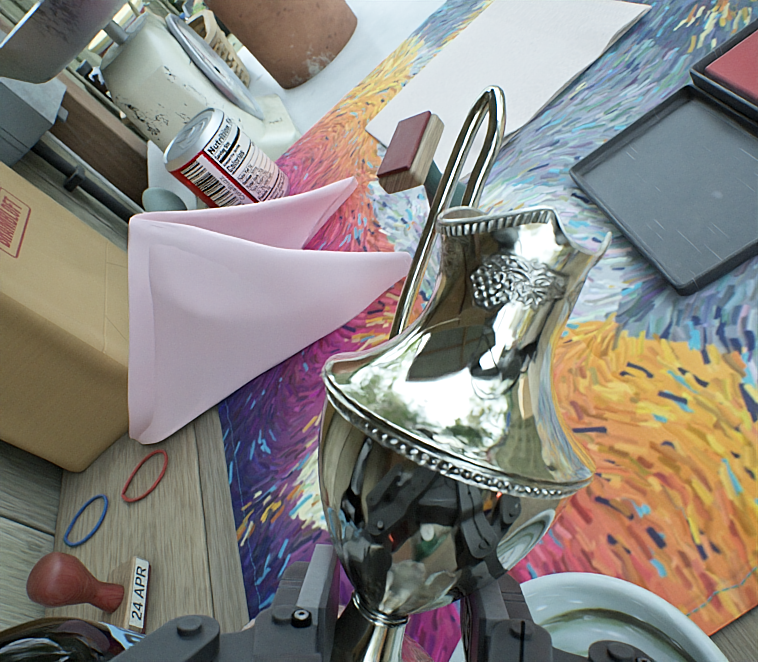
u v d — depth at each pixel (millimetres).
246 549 341
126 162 1067
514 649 126
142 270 385
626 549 222
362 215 460
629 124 327
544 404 141
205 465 410
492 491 127
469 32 511
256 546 338
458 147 171
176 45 622
